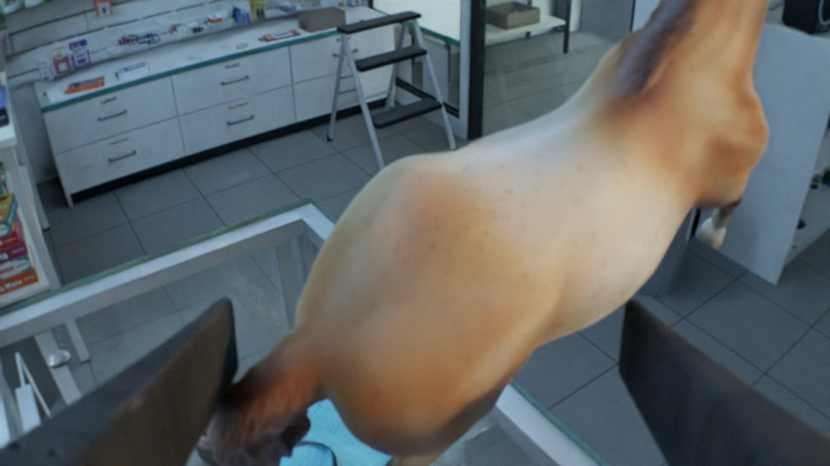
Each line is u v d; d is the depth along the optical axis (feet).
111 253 8.008
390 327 0.401
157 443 0.341
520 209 0.414
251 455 0.486
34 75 8.824
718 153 0.474
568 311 0.442
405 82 11.636
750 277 7.368
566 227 0.417
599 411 5.807
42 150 9.473
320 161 9.934
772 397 5.779
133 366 0.362
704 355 0.376
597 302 0.450
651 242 0.455
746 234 7.382
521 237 0.404
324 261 0.448
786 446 0.264
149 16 9.542
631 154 0.440
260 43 9.710
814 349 6.277
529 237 0.406
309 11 10.294
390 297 0.403
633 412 5.772
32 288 5.735
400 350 0.400
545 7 14.941
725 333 6.586
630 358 0.470
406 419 0.412
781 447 0.264
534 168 0.433
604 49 14.339
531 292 0.397
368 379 0.407
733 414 0.304
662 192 0.451
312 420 1.694
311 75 10.313
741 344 6.430
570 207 0.422
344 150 10.222
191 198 9.107
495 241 0.400
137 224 8.568
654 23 0.442
